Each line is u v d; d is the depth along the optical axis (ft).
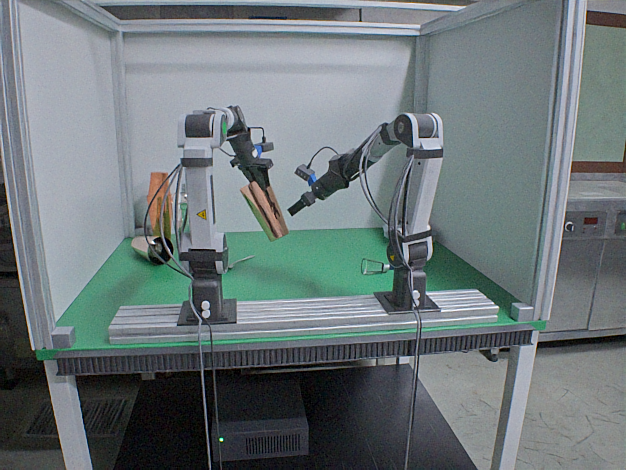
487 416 6.936
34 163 3.353
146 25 5.456
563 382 7.747
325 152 6.236
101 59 5.082
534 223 3.898
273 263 5.115
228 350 3.327
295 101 6.018
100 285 4.452
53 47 3.701
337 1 4.719
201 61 5.742
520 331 3.632
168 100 5.805
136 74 5.674
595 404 7.110
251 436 4.964
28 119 2.968
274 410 5.321
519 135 4.065
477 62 4.736
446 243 5.679
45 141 3.558
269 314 3.573
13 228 3.009
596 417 6.795
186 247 3.397
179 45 5.658
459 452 5.124
